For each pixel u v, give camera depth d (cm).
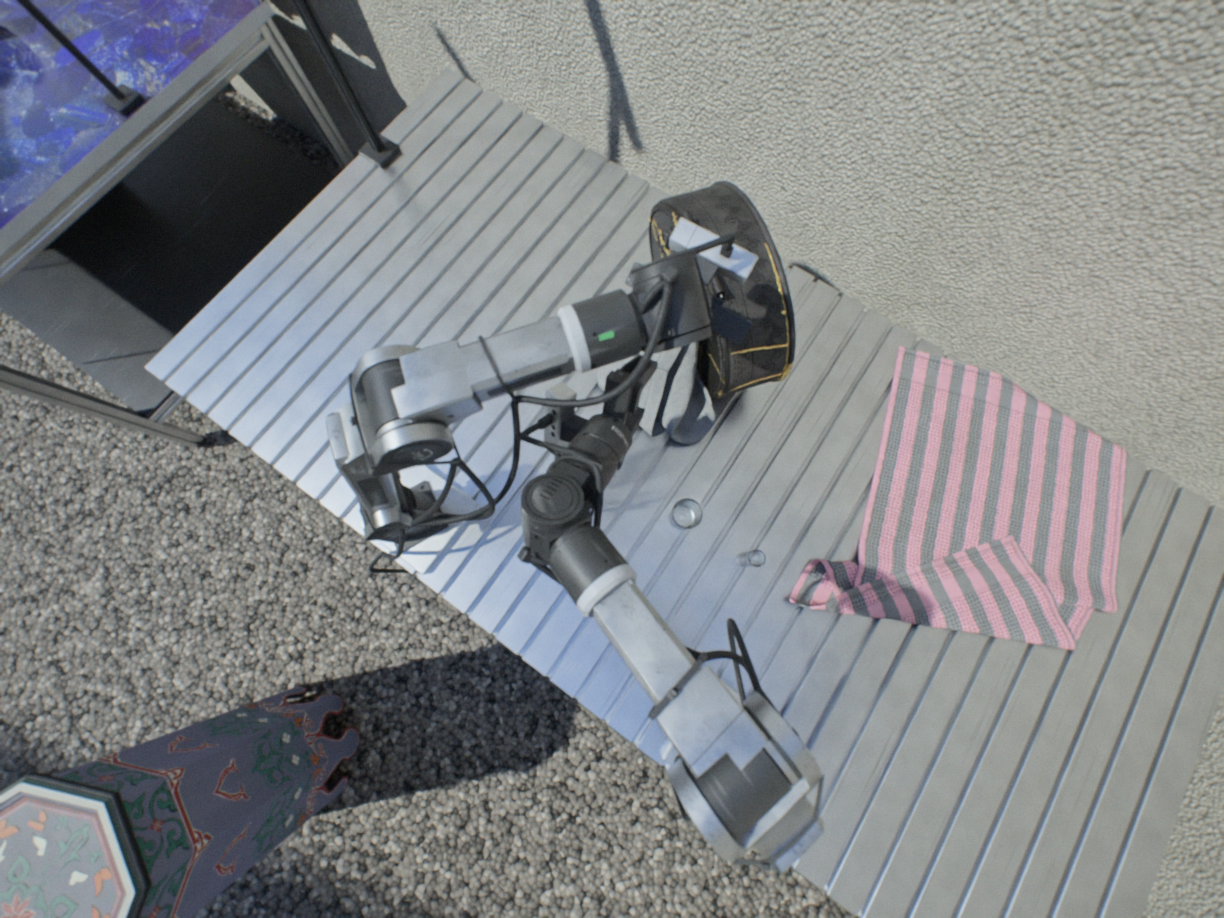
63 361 171.9
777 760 31.4
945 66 60.3
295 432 80.5
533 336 38.2
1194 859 84.7
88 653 148.0
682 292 37.4
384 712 143.8
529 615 73.3
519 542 77.2
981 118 62.5
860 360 83.5
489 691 145.2
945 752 68.6
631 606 37.1
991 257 76.3
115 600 151.8
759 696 34.5
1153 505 77.2
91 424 166.1
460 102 97.5
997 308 82.9
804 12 64.2
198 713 143.9
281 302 86.5
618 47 84.0
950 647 72.1
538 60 96.5
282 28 141.8
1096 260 68.2
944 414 80.7
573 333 36.9
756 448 79.7
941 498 77.3
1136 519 76.7
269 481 161.1
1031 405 80.9
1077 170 61.1
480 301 86.5
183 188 161.6
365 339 84.7
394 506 58.5
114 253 155.5
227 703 144.5
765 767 31.3
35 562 154.8
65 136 100.8
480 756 140.9
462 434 80.4
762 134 81.7
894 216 80.1
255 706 124.9
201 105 111.9
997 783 67.7
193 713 143.9
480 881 133.4
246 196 160.8
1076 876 65.0
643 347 42.1
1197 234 59.5
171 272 153.7
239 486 160.7
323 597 151.9
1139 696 70.5
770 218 95.2
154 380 144.6
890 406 81.1
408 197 92.0
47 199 98.4
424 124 96.2
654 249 80.3
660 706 33.1
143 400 143.1
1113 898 64.4
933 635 72.5
